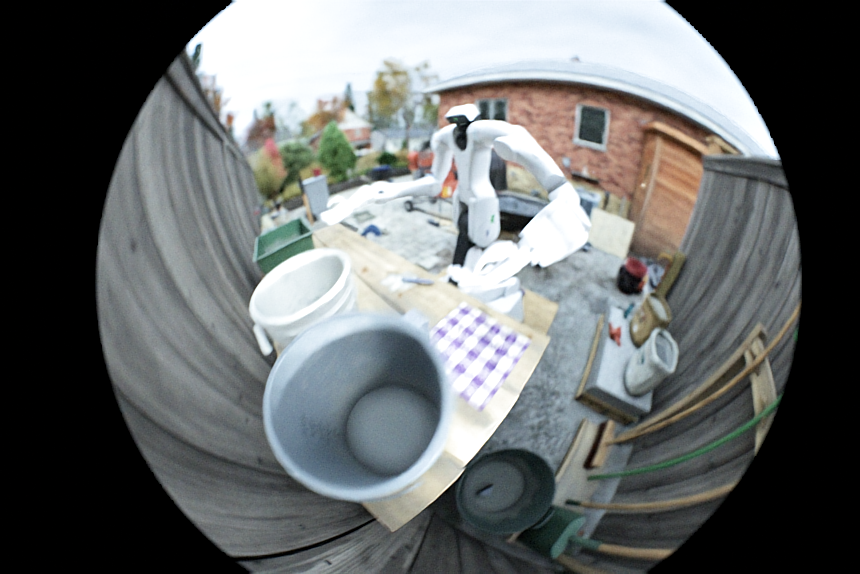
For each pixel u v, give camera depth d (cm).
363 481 15.5
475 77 362.7
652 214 211.5
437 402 31.2
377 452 28.9
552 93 307.0
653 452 39.8
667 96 106.4
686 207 154.7
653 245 230.7
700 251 67.1
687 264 85.0
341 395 32.8
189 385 8.4
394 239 278.8
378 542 14.1
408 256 240.6
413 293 67.9
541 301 176.5
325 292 51.4
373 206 418.8
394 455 28.9
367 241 100.1
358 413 35.3
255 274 86.5
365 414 35.4
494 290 120.8
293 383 21.8
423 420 35.4
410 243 267.6
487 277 36.5
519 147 52.8
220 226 44.9
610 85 186.7
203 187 28.9
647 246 240.6
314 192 336.8
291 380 21.5
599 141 372.8
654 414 60.4
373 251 91.3
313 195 338.4
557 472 65.2
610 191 352.8
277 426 14.2
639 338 95.8
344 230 114.3
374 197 92.9
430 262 229.6
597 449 64.7
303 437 17.7
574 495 51.0
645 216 223.1
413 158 321.9
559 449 77.9
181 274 14.8
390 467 26.7
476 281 37.4
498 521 42.6
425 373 30.8
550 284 196.5
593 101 256.5
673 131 107.3
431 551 18.3
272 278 37.6
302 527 7.2
